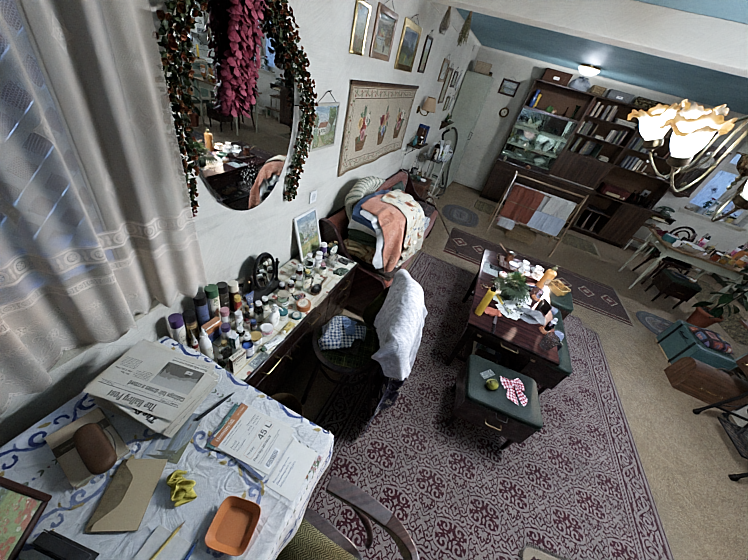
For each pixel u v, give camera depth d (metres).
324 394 1.945
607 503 1.803
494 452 1.893
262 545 0.755
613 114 4.836
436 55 3.209
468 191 6.262
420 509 1.557
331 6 1.410
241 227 1.490
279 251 1.931
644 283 4.569
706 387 2.666
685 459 2.191
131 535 0.717
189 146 0.987
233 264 1.556
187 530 0.746
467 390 1.731
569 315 3.359
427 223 3.280
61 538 0.682
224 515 0.779
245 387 1.067
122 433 0.874
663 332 3.286
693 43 1.603
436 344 2.526
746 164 1.011
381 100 2.370
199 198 1.185
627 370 2.842
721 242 5.309
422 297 1.548
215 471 0.853
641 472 2.019
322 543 1.010
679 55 1.656
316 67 1.497
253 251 1.670
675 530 1.775
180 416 0.902
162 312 1.259
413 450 1.787
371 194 2.292
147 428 0.844
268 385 1.611
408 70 2.605
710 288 5.029
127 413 0.899
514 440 1.791
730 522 1.892
